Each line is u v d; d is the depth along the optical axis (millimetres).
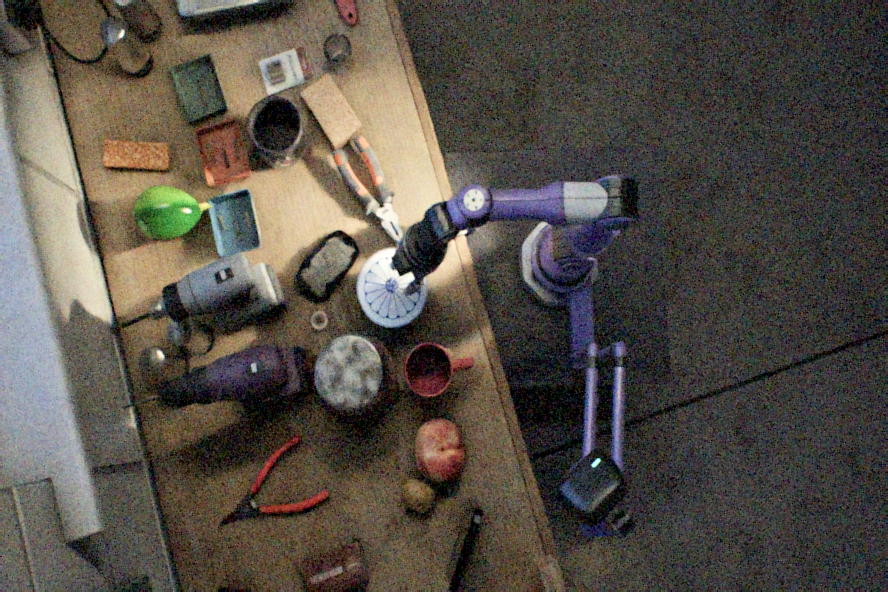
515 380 1567
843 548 2267
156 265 1465
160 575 1344
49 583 982
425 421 1434
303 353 1415
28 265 1089
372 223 1472
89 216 1484
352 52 1507
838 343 2329
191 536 1414
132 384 1463
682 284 2349
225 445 1431
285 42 1509
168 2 1518
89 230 1463
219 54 1507
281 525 1416
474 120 2403
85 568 1086
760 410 2309
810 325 2335
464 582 1404
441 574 1406
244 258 1249
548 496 2285
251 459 1428
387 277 1376
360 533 1414
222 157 1482
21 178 1115
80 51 1509
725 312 2340
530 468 1424
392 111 1494
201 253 1467
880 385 2315
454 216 1138
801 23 2432
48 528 1017
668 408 2314
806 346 2329
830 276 2350
